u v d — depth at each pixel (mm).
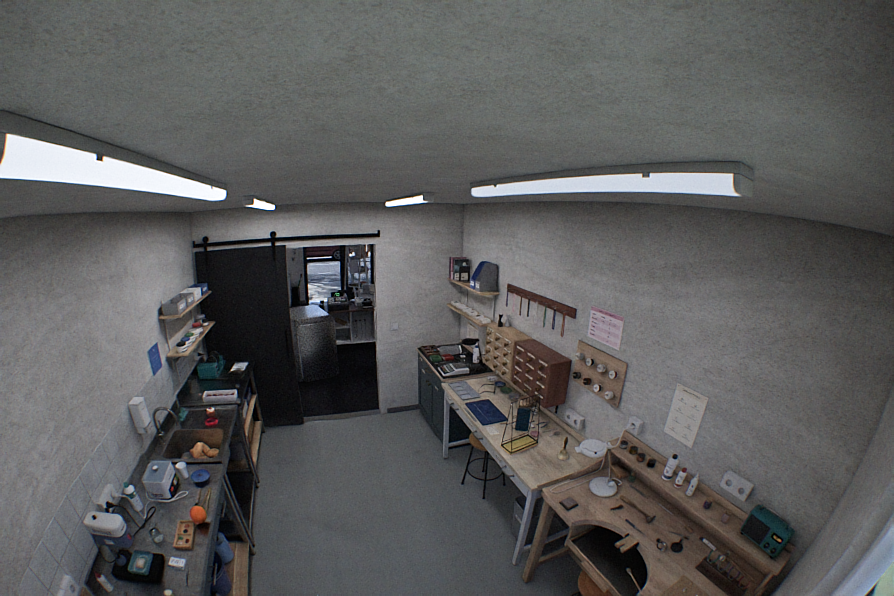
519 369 2772
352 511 2662
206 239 3066
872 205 355
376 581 1980
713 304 1382
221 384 2867
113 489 1146
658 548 1246
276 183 1332
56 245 951
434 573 2086
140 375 1820
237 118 406
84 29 96
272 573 1890
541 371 2490
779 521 867
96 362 1293
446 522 2606
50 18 63
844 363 744
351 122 507
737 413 1240
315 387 4862
